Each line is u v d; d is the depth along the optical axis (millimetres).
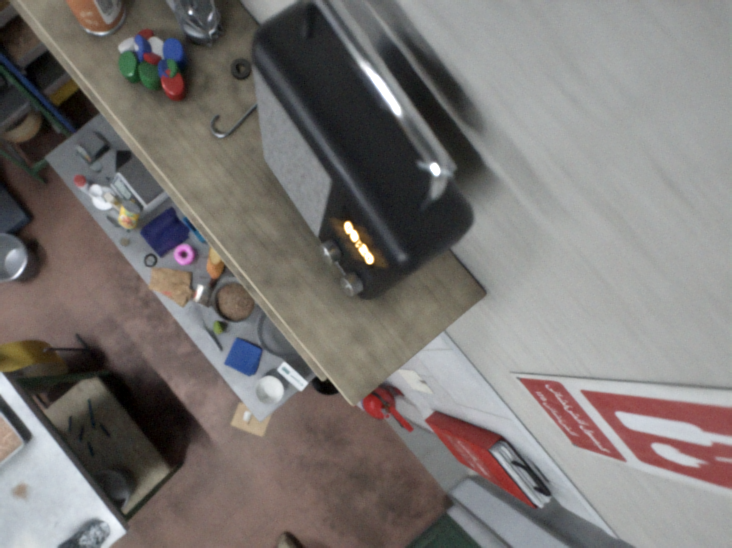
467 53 210
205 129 363
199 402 2104
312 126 210
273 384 1246
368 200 206
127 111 364
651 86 153
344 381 353
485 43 198
